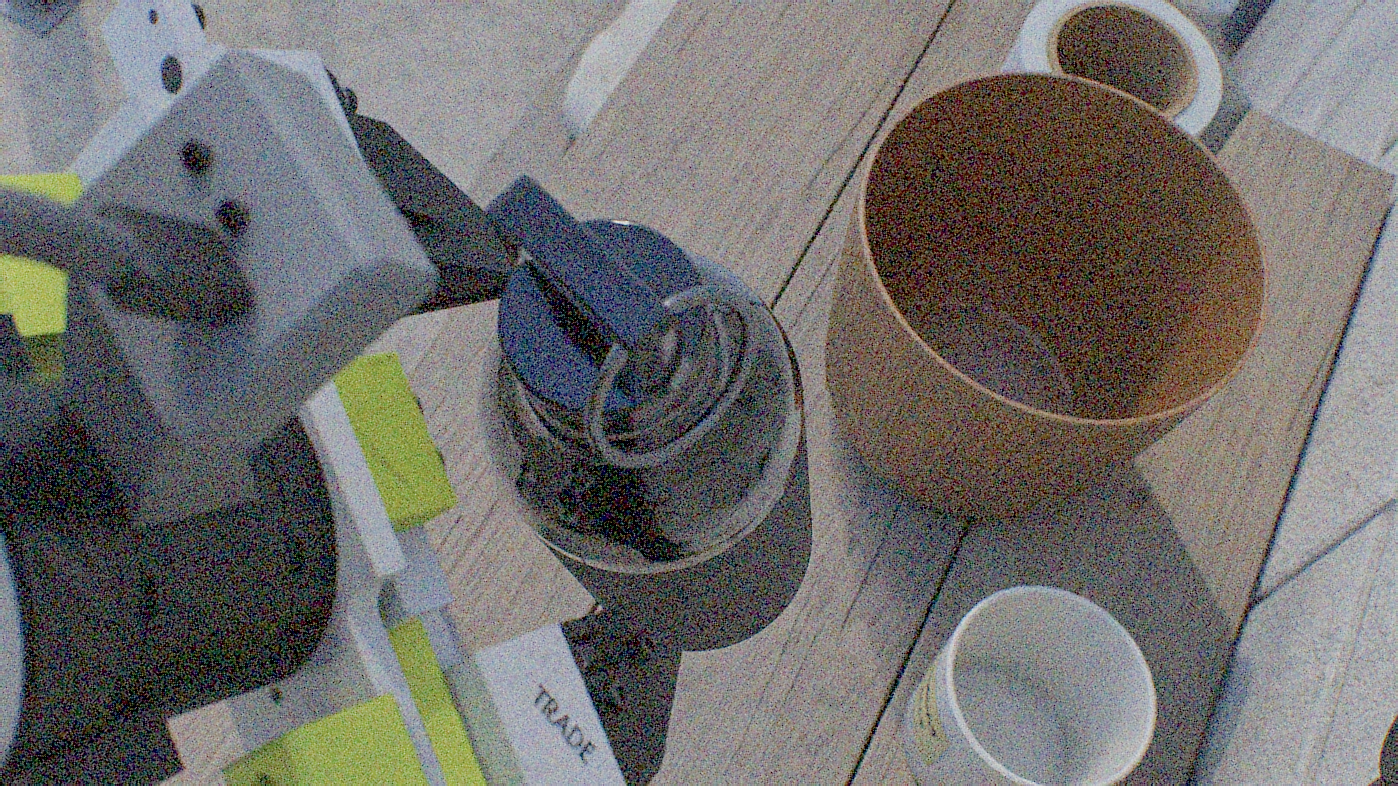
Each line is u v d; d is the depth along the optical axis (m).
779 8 0.957
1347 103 1.272
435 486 0.254
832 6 0.964
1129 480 0.837
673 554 0.327
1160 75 0.874
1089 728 0.733
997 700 0.762
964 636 0.718
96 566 0.210
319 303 0.182
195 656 0.228
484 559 0.758
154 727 0.228
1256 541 0.831
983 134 0.774
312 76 0.289
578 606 0.754
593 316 0.256
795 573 0.443
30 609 0.203
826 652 0.763
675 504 0.313
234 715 0.268
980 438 0.686
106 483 0.217
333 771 0.228
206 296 0.177
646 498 0.311
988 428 0.676
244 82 0.188
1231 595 0.813
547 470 0.313
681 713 0.737
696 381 0.289
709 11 0.947
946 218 0.825
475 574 0.754
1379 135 1.106
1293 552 0.807
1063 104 0.757
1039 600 0.704
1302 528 0.813
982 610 0.691
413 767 0.237
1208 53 0.854
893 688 0.773
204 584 0.225
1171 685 0.784
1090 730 0.732
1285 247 0.930
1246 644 0.800
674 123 0.902
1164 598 0.806
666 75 0.918
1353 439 0.809
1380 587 0.671
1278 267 0.922
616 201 0.870
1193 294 0.764
